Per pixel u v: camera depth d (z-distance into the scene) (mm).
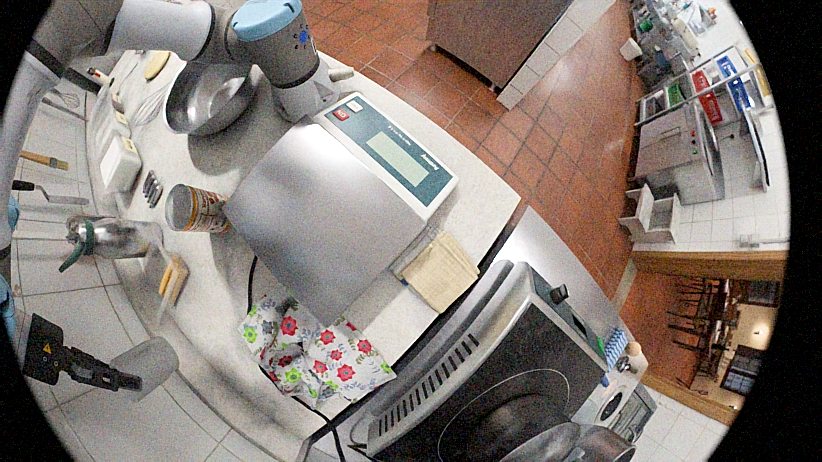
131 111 356
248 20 154
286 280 260
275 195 269
